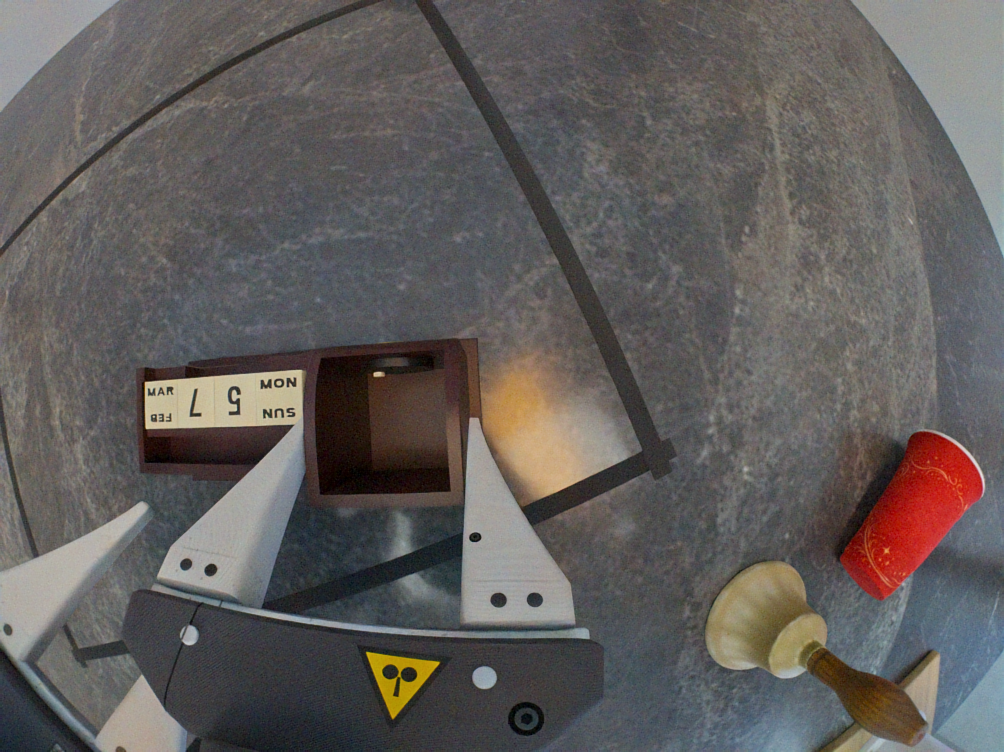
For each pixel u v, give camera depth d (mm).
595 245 259
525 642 97
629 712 236
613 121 267
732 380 255
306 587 238
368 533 242
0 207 250
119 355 245
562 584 114
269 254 253
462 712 81
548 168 262
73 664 219
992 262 277
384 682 85
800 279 262
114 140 258
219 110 261
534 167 262
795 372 257
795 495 250
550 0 276
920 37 244
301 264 253
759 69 278
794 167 270
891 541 204
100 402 241
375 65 266
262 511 127
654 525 247
